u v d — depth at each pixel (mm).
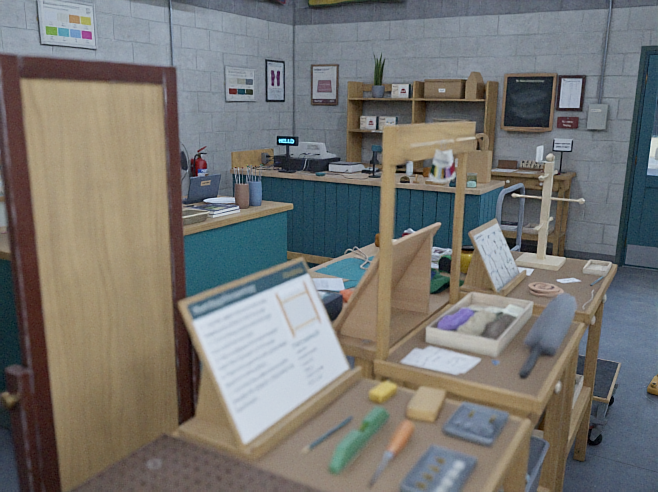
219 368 1171
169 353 1619
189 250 3289
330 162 5855
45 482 1328
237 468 1104
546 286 2181
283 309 1378
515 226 6314
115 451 1501
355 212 5281
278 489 1046
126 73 1372
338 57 7307
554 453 1944
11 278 2723
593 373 2674
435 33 6677
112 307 1434
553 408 1917
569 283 2313
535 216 6528
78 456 1406
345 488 1061
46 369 1294
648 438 2979
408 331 1915
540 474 1926
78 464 1409
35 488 1297
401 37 6875
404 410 1334
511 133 6483
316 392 1369
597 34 5904
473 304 2038
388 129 1454
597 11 5865
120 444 1512
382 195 1495
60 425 1352
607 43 5876
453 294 2039
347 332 1865
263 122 7256
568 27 6017
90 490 1035
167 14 5775
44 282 1272
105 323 1423
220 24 6410
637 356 3959
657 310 4866
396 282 2087
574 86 6081
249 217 3653
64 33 4874
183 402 1680
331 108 7486
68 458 1382
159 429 1624
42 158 1231
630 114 5897
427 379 1521
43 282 1270
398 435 1174
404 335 1889
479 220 4773
